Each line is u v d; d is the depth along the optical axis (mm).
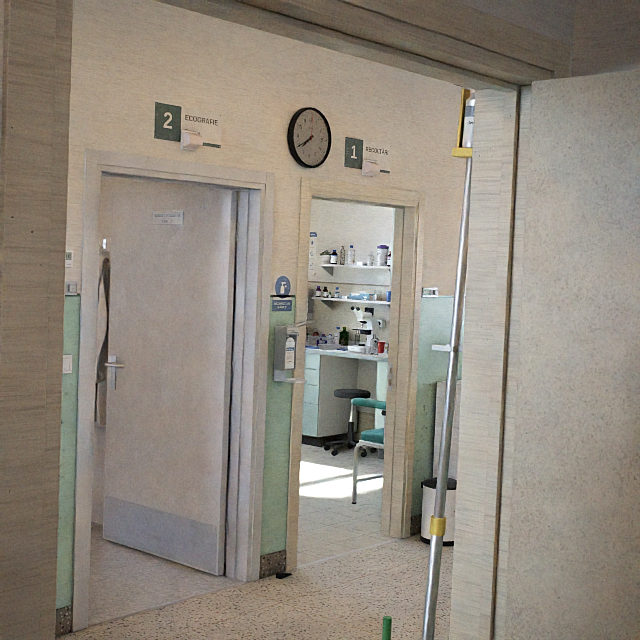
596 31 2111
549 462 1997
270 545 5600
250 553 5483
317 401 9522
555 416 1987
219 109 5123
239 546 5502
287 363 5503
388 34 1683
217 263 5513
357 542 6352
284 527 5675
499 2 1929
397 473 6490
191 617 4904
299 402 5684
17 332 1196
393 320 6496
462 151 2313
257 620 4899
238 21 1629
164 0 1515
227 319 5474
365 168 5966
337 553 6092
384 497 6559
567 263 1967
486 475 2139
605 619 1920
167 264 5775
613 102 1899
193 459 5655
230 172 5189
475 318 2167
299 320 5641
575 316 1956
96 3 4543
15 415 1201
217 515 5536
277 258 5499
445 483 2387
